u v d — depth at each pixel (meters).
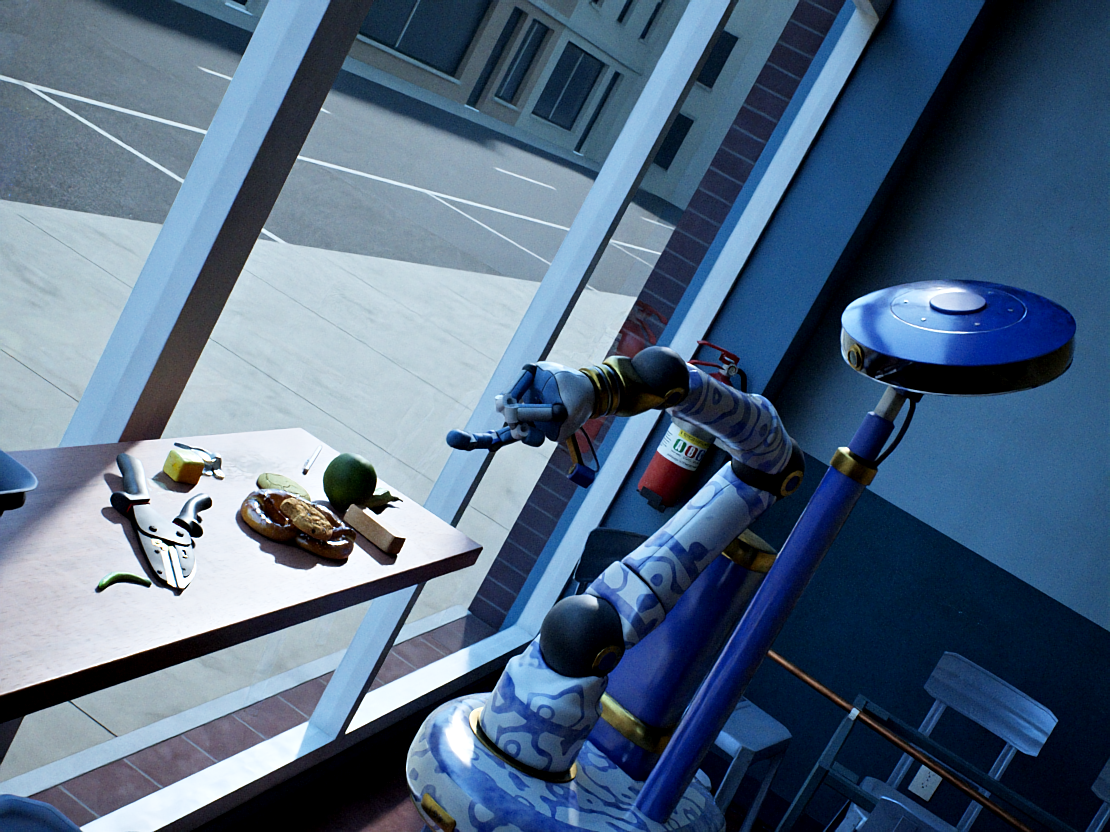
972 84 4.485
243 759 3.099
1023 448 4.468
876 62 4.280
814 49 4.338
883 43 4.272
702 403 1.793
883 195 4.409
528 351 3.203
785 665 3.677
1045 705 4.469
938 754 3.748
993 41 4.463
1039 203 4.434
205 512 1.764
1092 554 4.415
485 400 3.238
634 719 2.105
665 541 1.972
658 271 4.506
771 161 4.384
